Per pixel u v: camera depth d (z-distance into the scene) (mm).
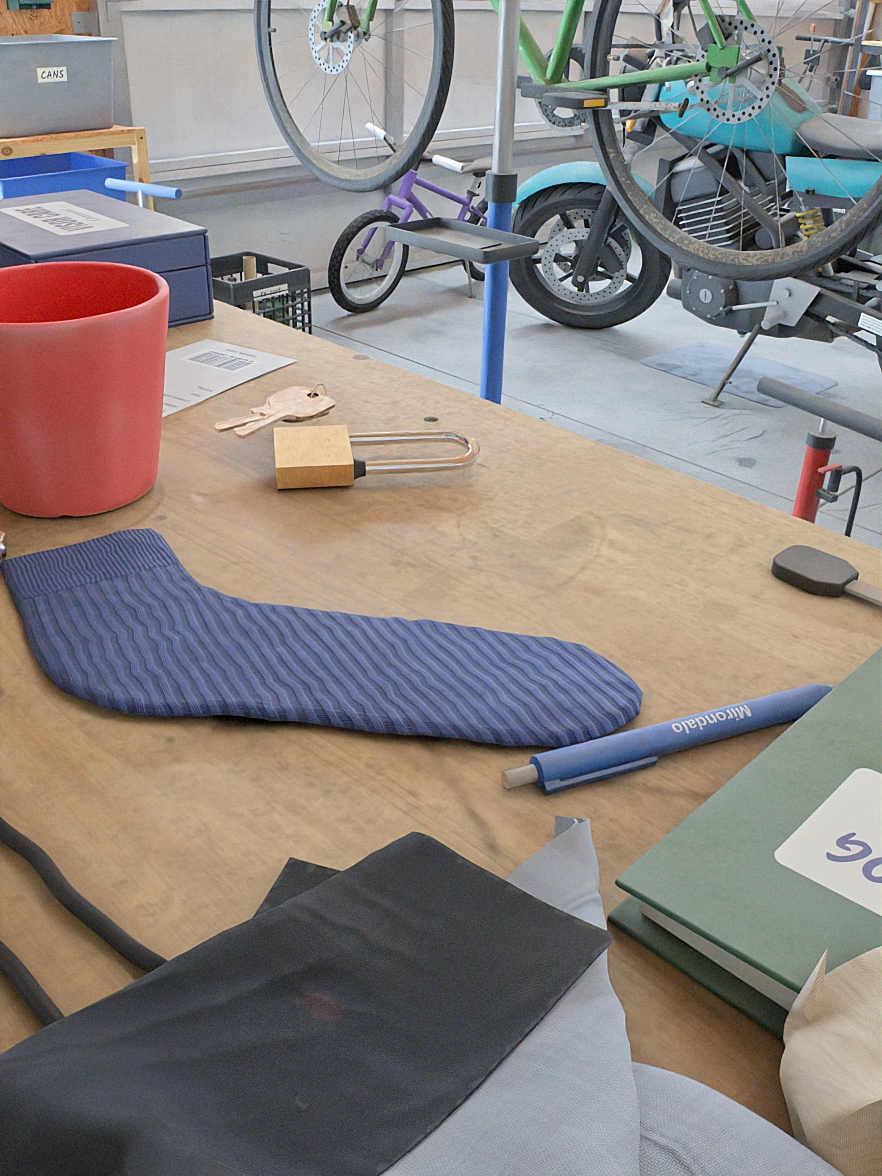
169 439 561
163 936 274
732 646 401
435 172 4295
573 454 557
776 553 467
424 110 2229
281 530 473
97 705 353
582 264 3527
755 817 293
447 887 276
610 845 307
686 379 3391
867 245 4367
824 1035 226
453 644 387
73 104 2860
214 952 253
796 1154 201
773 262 1778
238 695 356
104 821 310
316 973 252
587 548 466
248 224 3874
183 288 728
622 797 325
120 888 287
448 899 272
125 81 3290
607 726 349
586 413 3099
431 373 3370
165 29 3354
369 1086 224
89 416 447
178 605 405
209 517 483
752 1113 212
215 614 400
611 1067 209
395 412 603
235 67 3583
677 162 3088
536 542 470
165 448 550
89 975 262
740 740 351
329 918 267
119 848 301
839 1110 201
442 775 332
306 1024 238
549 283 3698
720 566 455
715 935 255
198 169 3596
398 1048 235
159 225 727
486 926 262
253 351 691
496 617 414
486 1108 212
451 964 254
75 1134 193
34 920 276
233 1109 215
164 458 539
